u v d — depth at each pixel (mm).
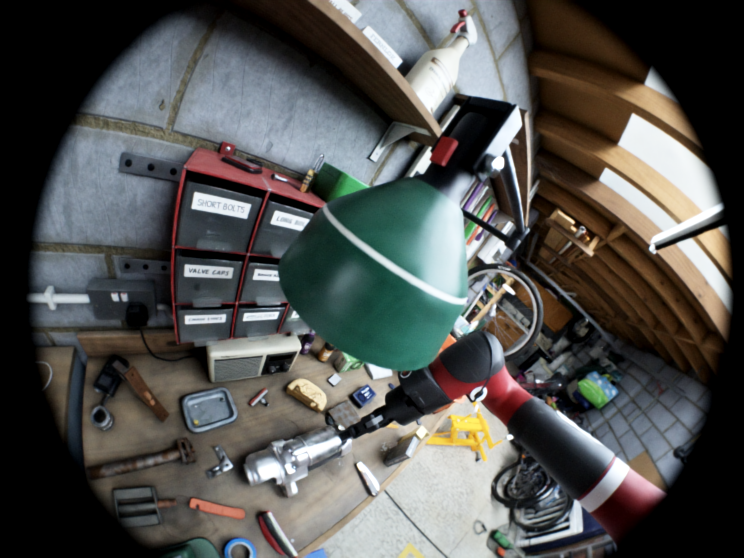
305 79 231
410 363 117
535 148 952
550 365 3157
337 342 102
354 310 98
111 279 201
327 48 178
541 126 692
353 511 331
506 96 482
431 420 730
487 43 291
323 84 254
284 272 118
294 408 500
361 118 345
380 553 637
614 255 1155
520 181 610
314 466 349
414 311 101
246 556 145
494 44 298
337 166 402
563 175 916
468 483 1327
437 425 721
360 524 775
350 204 111
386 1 157
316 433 346
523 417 264
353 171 434
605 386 1653
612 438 1139
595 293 2193
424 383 298
